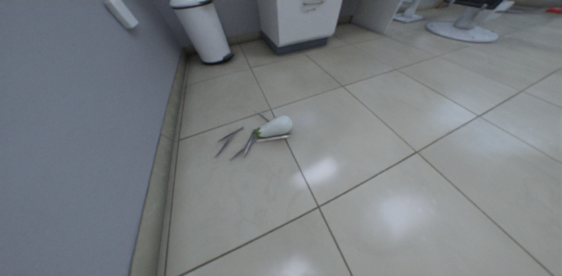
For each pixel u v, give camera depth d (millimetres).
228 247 323
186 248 324
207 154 491
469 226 318
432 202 356
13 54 205
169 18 861
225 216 365
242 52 1034
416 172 409
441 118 537
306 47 997
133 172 338
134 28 530
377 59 868
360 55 912
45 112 221
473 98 600
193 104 673
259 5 939
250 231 341
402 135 497
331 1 754
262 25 1044
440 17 1421
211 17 735
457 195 362
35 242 170
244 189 408
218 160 473
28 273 158
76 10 326
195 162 473
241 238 333
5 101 185
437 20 1356
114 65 386
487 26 1199
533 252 280
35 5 251
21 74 207
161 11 821
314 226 341
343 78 747
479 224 318
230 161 459
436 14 1500
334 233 329
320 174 425
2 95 184
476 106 568
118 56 411
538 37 1006
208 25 743
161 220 357
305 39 903
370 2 1143
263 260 305
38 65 230
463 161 421
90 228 226
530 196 347
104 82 341
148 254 294
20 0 232
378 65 820
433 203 354
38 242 173
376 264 289
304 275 286
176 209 380
